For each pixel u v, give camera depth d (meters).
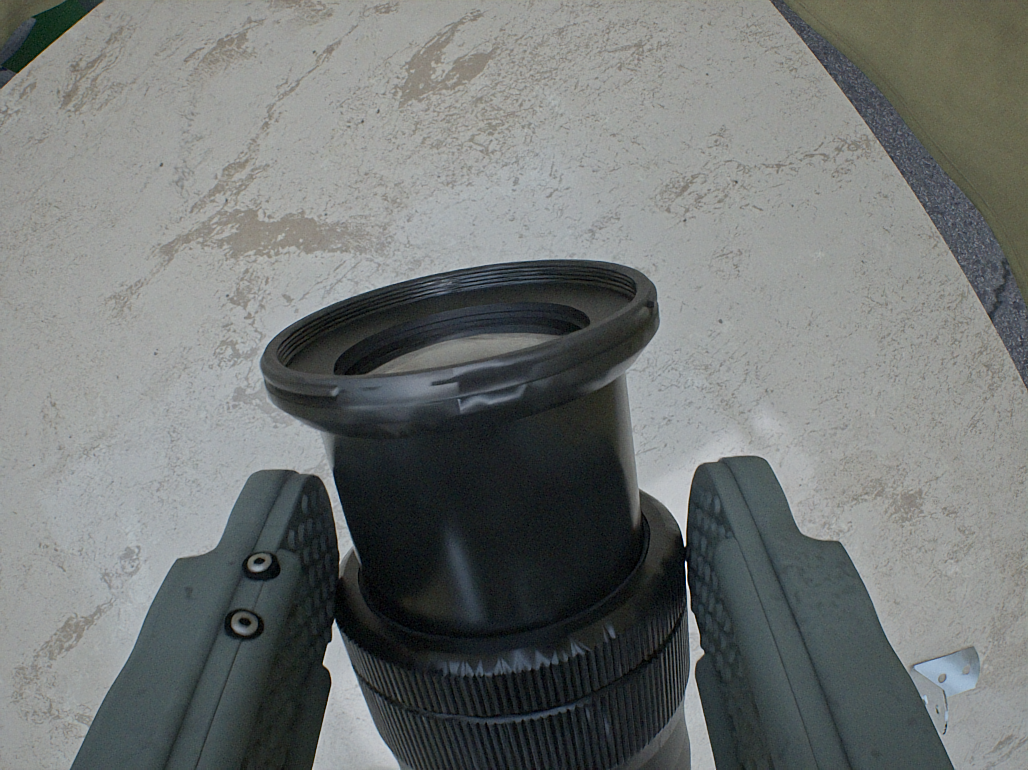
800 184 0.316
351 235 0.326
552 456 0.098
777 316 0.314
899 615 0.305
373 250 0.325
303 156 0.329
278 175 0.330
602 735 0.108
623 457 0.109
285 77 0.332
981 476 0.305
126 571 0.327
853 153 0.315
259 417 0.326
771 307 0.314
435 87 0.327
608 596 0.110
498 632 0.105
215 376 0.328
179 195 0.332
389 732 0.116
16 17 0.338
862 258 0.313
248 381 0.326
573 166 0.322
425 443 0.095
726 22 0.320
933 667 0.302
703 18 0.321
